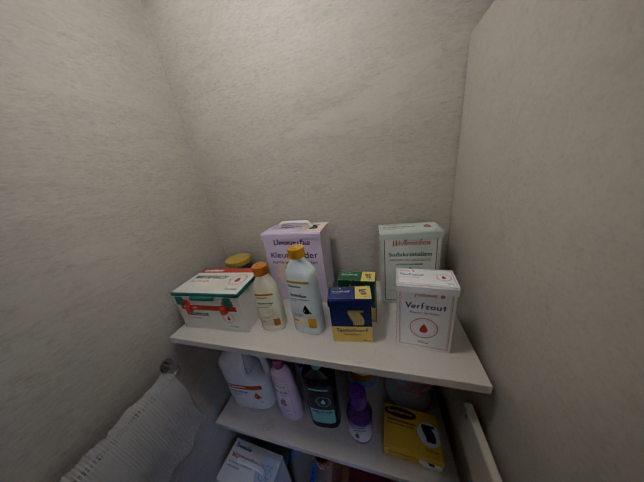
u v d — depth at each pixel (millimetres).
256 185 618
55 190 362
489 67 318
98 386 408
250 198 641
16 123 324
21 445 319
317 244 505
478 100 355
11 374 312
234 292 469
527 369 257
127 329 458
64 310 367
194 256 632
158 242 530
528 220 247
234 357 617
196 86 552
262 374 651
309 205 597
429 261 461
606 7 158
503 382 309
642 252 141
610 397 164
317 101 488
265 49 475
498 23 292
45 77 354
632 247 147
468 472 450
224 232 724
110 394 426
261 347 453
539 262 233
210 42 501
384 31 409
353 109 475
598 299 171
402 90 437
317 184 566
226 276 553
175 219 576
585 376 184
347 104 474
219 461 701
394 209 537
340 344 430
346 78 455
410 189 508
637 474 148
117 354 439
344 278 460
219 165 626
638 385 146
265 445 919
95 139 416
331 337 451
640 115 140
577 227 187
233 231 711
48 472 343
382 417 610
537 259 235
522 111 251
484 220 349
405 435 527
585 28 174
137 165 488
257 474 640
